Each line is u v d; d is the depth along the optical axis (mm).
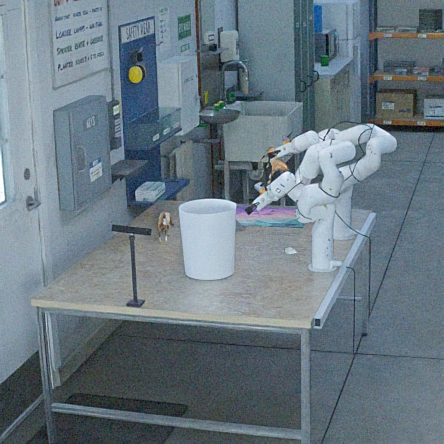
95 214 5533
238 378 5149
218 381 5122
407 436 4483
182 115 6458
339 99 9598
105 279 4502
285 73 8179
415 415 4677
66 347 5219
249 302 4176
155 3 6309
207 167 7595
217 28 7688
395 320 5830
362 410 4753
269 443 4476
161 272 4573
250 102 7896
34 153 4757
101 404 4877
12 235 4596
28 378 4801
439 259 6857
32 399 4849
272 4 8056
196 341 5633
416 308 5999
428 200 8322
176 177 6388
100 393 5017
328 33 9663
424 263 6788
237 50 7753
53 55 4880
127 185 5960
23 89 4633
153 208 5622
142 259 4761
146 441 4506
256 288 4335
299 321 3967
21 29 4576
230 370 5247
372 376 5113
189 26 7002
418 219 7799
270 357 5391
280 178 4555
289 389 5005
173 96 6438
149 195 5976
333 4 10114
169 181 6378
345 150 4280
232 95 7853
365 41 11388
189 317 4094
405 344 5489
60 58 4959
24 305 4742
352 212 5423
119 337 5716
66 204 5053
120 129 5727
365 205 8233
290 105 7818
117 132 5684
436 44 11187
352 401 4849
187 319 4111
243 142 7367
